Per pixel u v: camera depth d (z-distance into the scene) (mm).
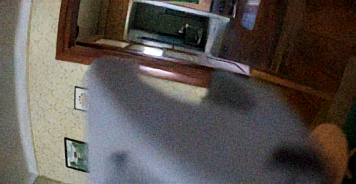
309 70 1594
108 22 4573
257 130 77
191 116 76
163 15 8377
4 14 1554
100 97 77
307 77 1611
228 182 53
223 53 4624
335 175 255
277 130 81
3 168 1946
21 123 2339
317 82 1469
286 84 779
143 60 2140
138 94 82
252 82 131
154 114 73
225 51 4483
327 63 1370
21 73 2110
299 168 59
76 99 2232
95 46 2236
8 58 1865
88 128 97
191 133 68
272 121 86
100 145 85
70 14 1897
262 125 81
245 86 118
